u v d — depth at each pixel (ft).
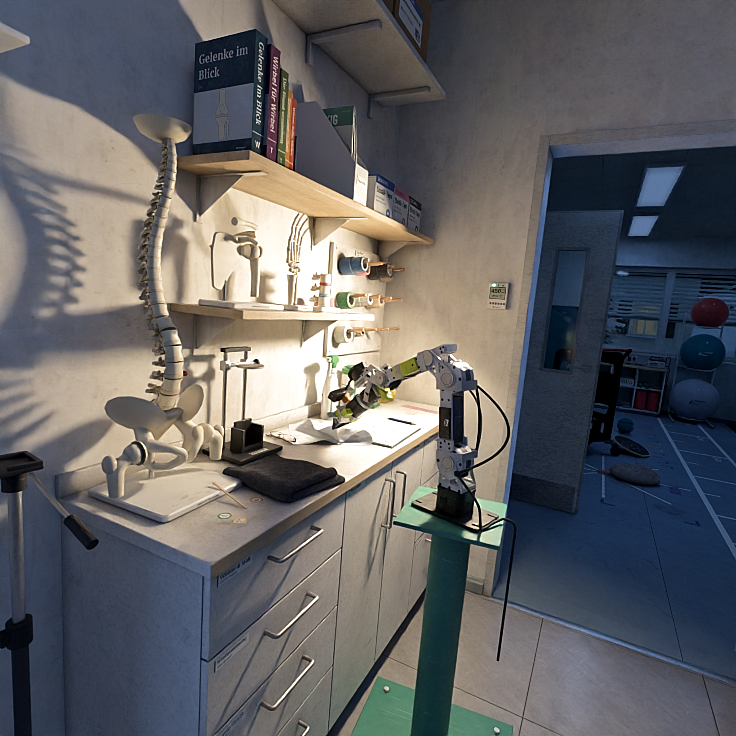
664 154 12.142
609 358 15.668
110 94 3.250
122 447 3.714
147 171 3.581
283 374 5.498
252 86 3.451
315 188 4.177
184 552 2.717
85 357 3.346
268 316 3.836
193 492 3.408
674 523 10.696
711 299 21.412
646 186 14.584
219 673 2.875
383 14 4.567
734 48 5.388
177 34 3.650
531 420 10.987
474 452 4.092
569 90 6.197
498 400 7.021
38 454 3.149
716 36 5.451
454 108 6.905
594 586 7.892
